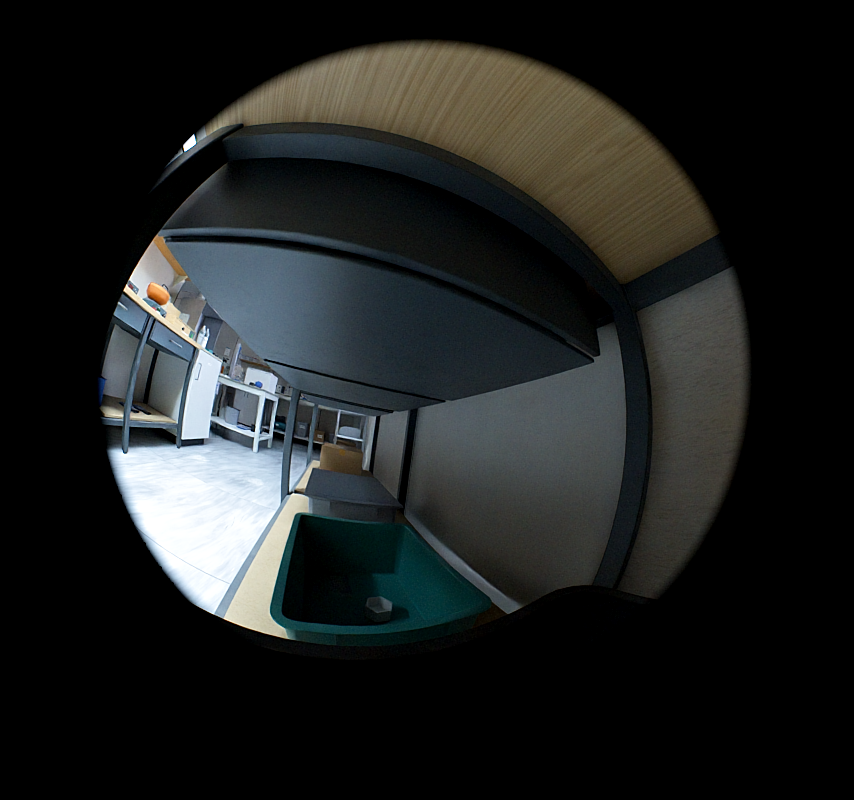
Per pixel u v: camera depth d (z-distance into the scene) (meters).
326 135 0.095
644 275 0.198
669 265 0.148
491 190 0.150
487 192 0.153
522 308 0.182
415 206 0.164
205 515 0.466
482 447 0.629
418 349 0.292
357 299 0.193
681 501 0.105
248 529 0.579
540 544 0.319
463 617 0.141
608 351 0.313
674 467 0.139
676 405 0.163
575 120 0.065
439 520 0.724
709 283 0.098
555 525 0.311
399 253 0.145
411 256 0.148
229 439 2.005
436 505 0.779
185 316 1.122
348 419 4.812
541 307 0.192
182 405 0.973
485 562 0.433
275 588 0.122
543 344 0.224
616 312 0.254
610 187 0.115
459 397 0.560
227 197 0.097
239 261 0.130
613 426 0.274
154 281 0.677
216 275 0.142
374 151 0.119
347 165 0.151
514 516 0.423
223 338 3.900
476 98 0.077
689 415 0.137
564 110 0.061
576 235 0.197
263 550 0.321
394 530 0.451
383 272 0.154
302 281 0.167
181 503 0.407
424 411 1.136
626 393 0.223
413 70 0.053
